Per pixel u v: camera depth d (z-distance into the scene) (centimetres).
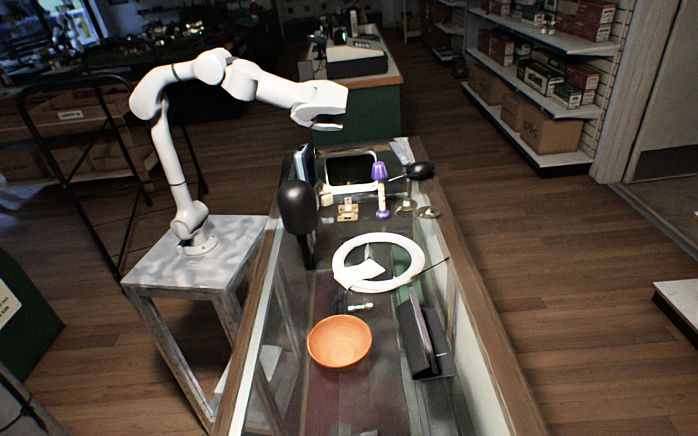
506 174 317.3
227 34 532.8
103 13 936.9
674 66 239.1
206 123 512.9
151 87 93.2
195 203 119.4
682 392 158.3
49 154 189.0
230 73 87.5
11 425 143.0
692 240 230.0
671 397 157.1
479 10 435.6
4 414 140.4
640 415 152.8
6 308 193.7
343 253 99.8
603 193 279.8
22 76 661.2
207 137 468.5
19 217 351.4
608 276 214.2
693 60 237.8
